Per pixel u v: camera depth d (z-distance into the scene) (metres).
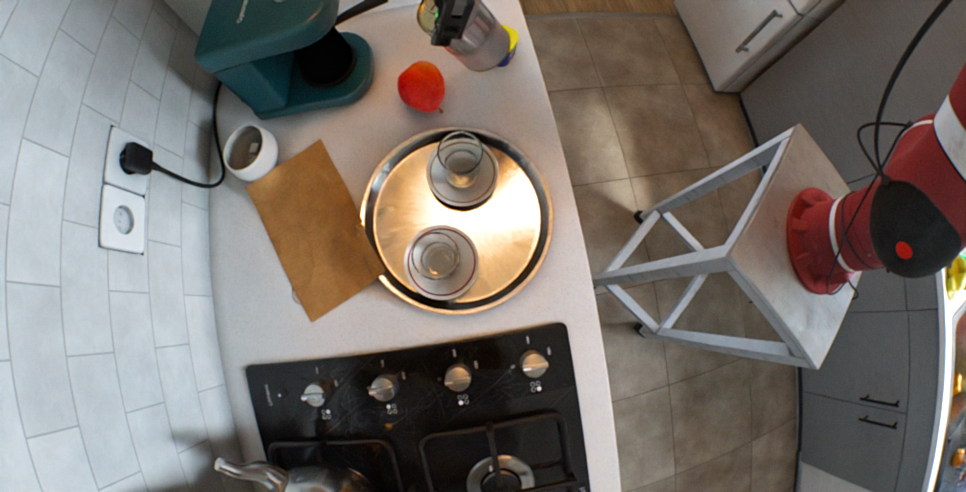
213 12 0.376
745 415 1.335
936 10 0.060
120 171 0.334
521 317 0.524
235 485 0.433
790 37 1.025
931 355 0.565
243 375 0.505
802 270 0.507
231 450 0.459
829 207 0.460
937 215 0.152
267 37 0.368
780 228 0.529
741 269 0.519
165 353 0.382
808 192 0.530
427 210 0.542
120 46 0.314
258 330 0.516
